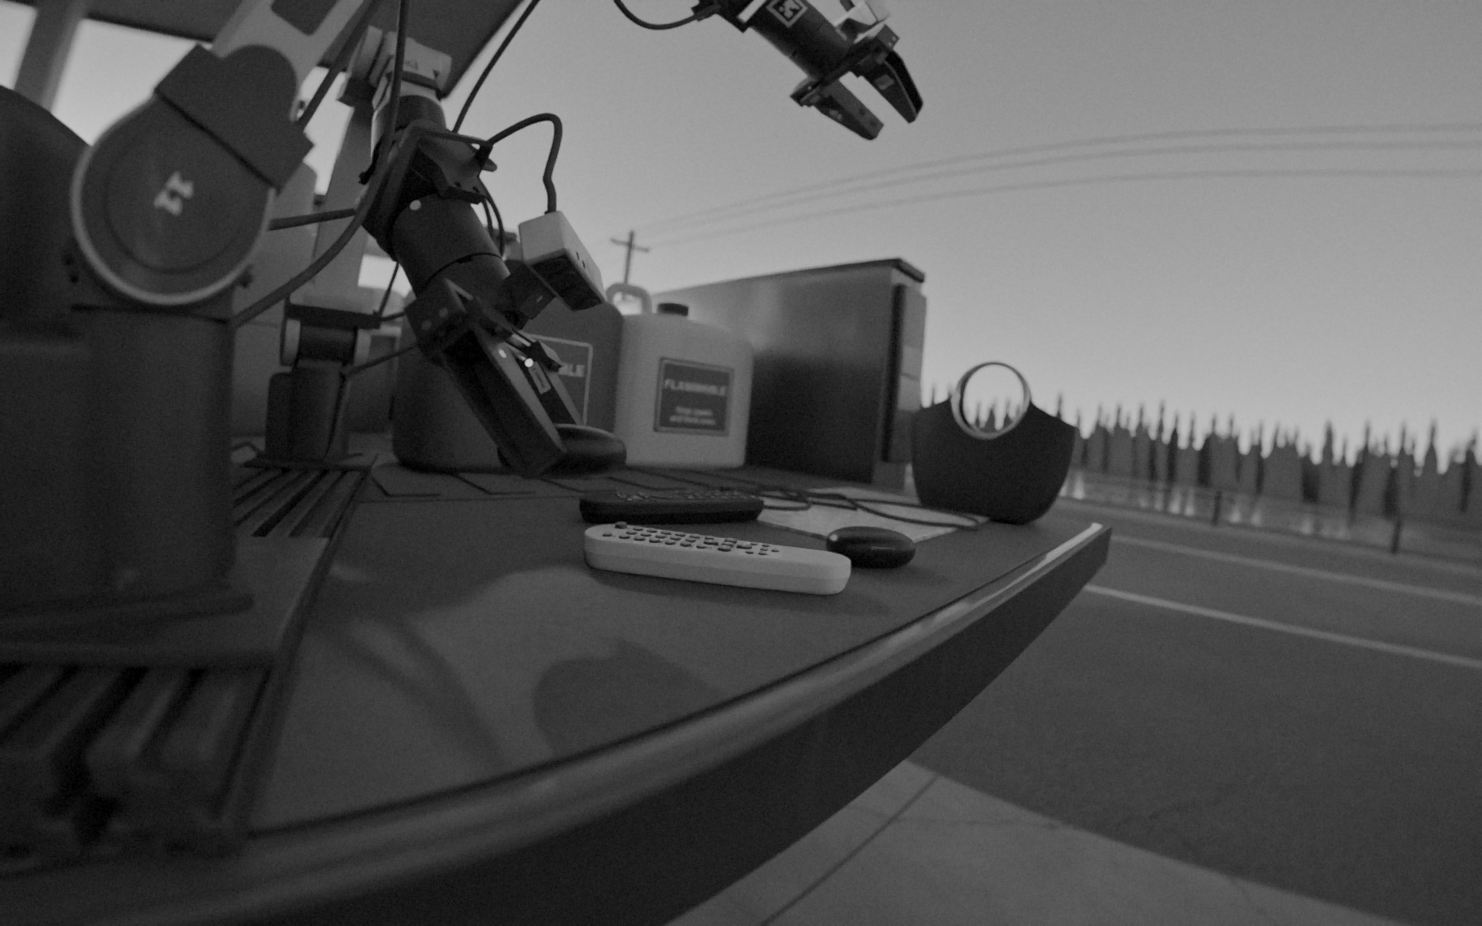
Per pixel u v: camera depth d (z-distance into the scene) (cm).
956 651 29.1
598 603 28.7
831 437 123.0
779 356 133.5
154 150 8.1
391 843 9.9
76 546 8.6
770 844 18.3
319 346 43.4
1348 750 116.8
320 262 21.3
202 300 11.3
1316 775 108.9
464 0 310.0
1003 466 72.7
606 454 27.6
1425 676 156.3
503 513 48.7
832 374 122.7
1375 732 122.5
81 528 8.8
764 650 24.9
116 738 6.0
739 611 30.0
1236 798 109.3
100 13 182.4
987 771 140.8
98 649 7.6
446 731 14.7
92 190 7.0
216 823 6.9
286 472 41.7
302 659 16.4
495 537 39.7
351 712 14.2
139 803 5.8
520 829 11.0
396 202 26.7
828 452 123.5
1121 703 179.9
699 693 20.1
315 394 43.4
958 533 61.6
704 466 111.6
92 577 9.0
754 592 33.8
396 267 45.7
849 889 95.5
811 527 55.7
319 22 12.2
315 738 12.3
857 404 118.2
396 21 318.7
